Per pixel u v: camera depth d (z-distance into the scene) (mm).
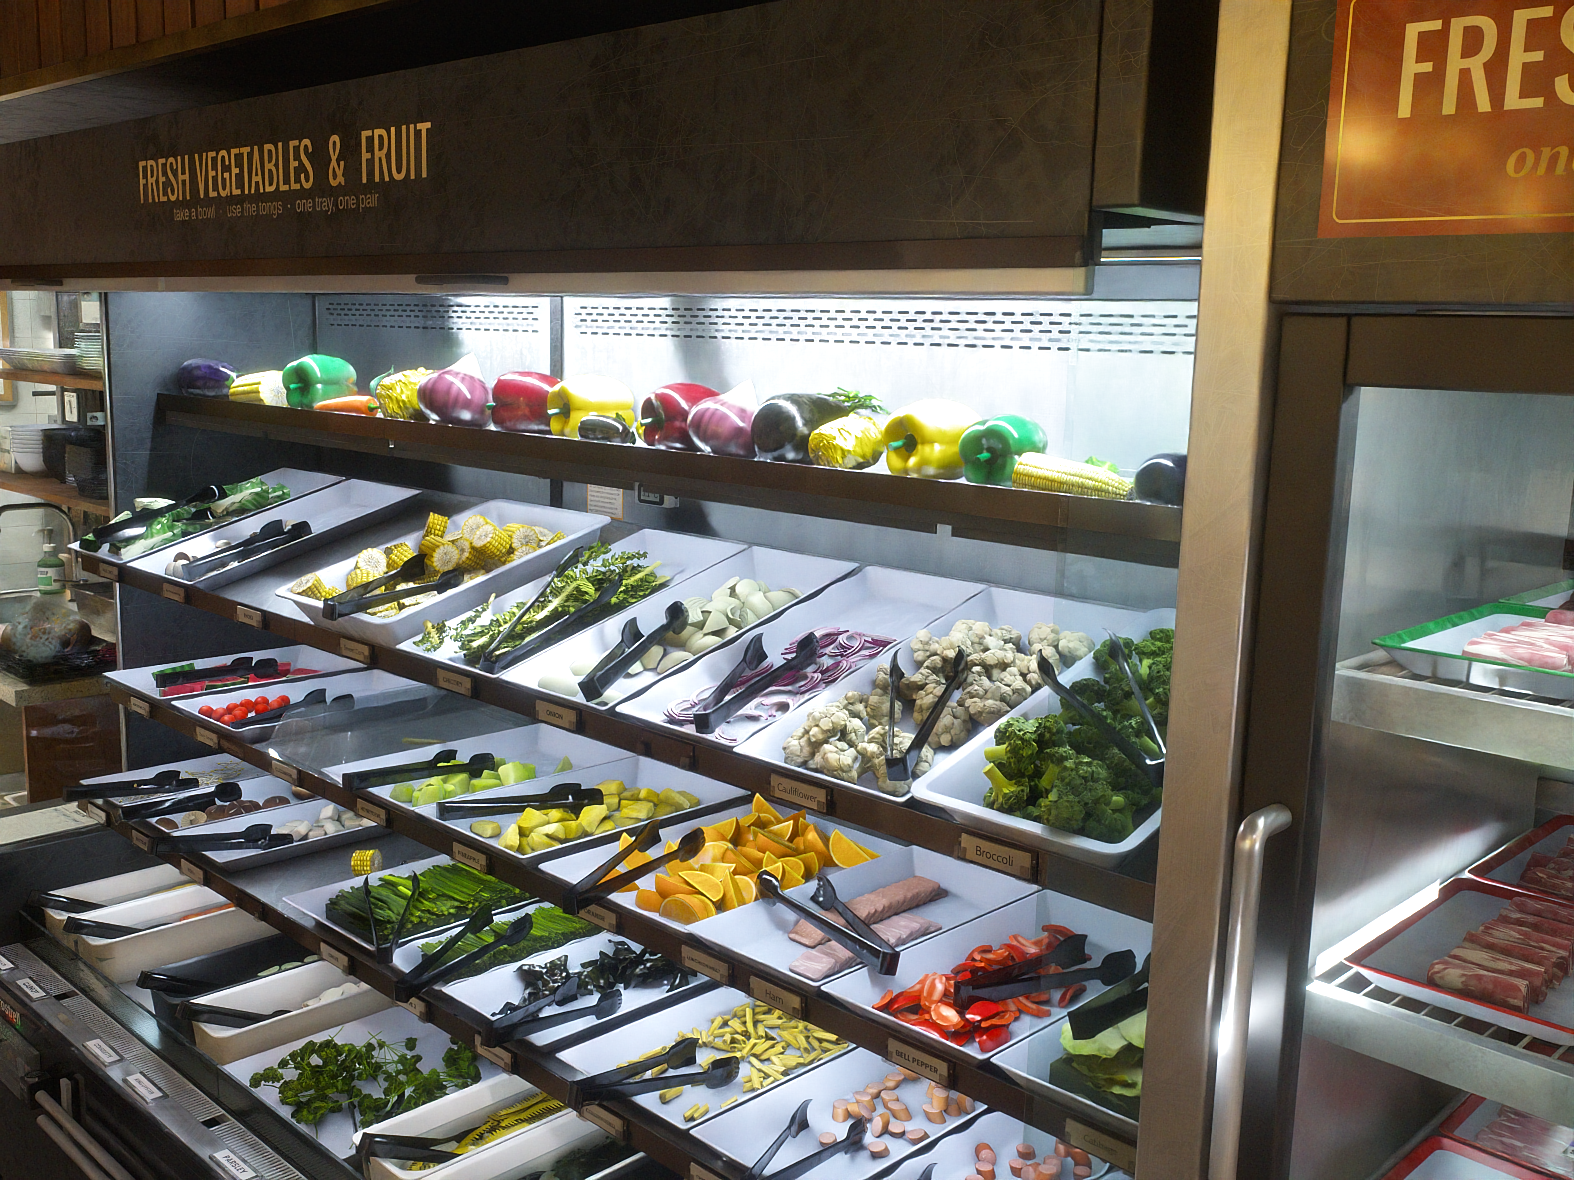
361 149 1711
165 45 2292
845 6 1192
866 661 1869
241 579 2654
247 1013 2557
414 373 2483
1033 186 1086
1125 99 1027
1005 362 1988
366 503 2952
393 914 2363
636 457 1998
